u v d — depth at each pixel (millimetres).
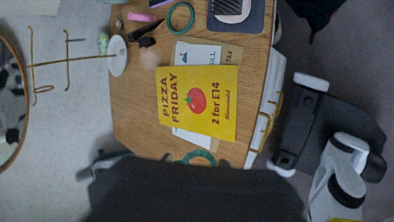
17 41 242
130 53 443
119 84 516
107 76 575
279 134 972
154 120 448
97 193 64
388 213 436
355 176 276
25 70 297
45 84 372
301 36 747
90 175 574
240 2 211
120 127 585
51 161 431
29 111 338
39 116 374
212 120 331
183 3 294
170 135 425
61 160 469
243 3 212
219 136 331
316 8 325
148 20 341
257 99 274
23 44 264
